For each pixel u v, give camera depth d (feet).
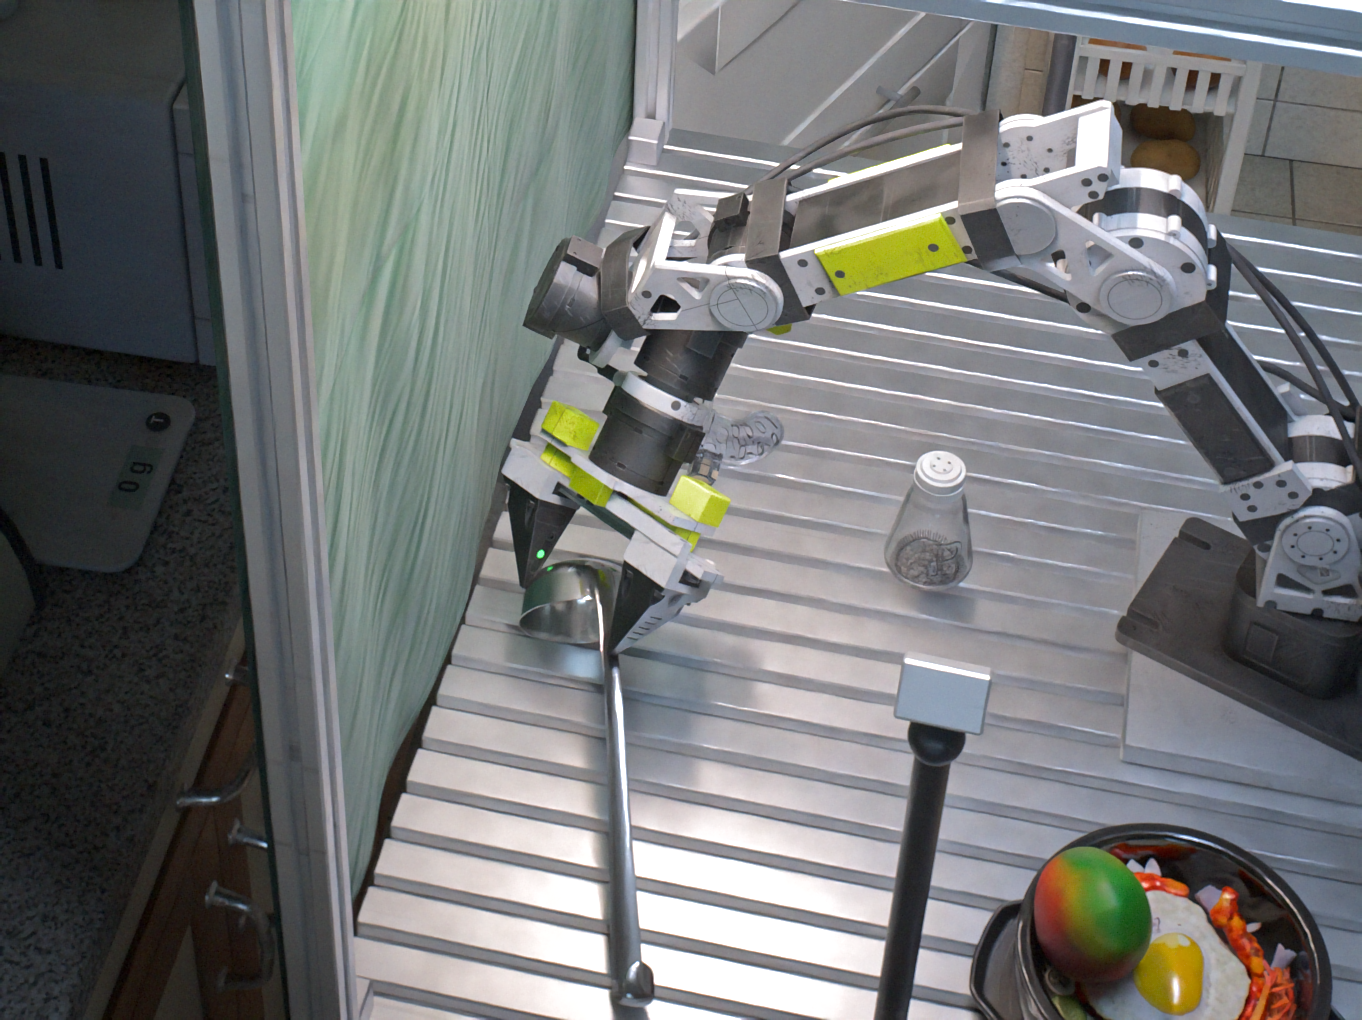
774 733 5.339
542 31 5.574
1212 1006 4.627
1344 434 5.041
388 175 4.394
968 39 10.415
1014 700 5.428
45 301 6.104
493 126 5.265
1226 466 5.051
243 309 3.470
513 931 4.930
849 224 4.955
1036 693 5.445
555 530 5.414
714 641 5.538
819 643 5.559
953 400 6.172
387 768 5.213
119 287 6.030
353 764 4.781
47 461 5.848
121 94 5.679
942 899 5.062
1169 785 5.257
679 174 6.851
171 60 5.785
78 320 6.123
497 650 5.500
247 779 5.673
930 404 6.183
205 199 3.387
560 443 5.363
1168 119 11.247
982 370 6.261
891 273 4.916
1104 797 5.228
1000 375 6.249
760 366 6.251
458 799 5.210
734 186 6.826
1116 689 5.460
